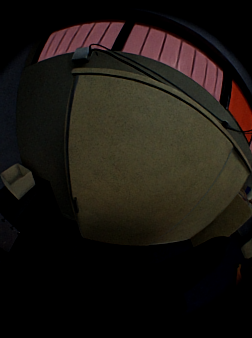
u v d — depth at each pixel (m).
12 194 0.313
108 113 0.219
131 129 0.241
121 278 0.150
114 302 0.225
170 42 0.177
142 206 0.399
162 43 0.194
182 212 0.445
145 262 0.637
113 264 0.575
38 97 0.286
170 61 0.271
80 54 0.179
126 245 0.790
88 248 0.653
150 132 0.244
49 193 0.596
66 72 0.246
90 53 0.184
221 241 0.138
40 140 0.427
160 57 0.265
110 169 0.304
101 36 0.168
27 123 0.354
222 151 0.257
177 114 0.213
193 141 0.249
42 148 0.455
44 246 0.433
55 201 0.699
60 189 0.630
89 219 0.474
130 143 0.261
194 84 0.273
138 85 0.179
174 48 0.203
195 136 0.241
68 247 0.580
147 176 0.317
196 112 0.202
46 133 0.409
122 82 0.175
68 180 0.330
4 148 0.280
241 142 0.387
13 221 0.204
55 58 0.172
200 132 0.232
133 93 0.191
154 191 0.352
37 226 0.407
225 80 0.217
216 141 0.240
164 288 0.064
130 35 0.173
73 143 0.258
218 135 0.227
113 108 0.212
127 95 0.194
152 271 0.124
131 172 0.309
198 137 0.241
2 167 0.283
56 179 0.580
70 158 0.283
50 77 0.239
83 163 0.293
